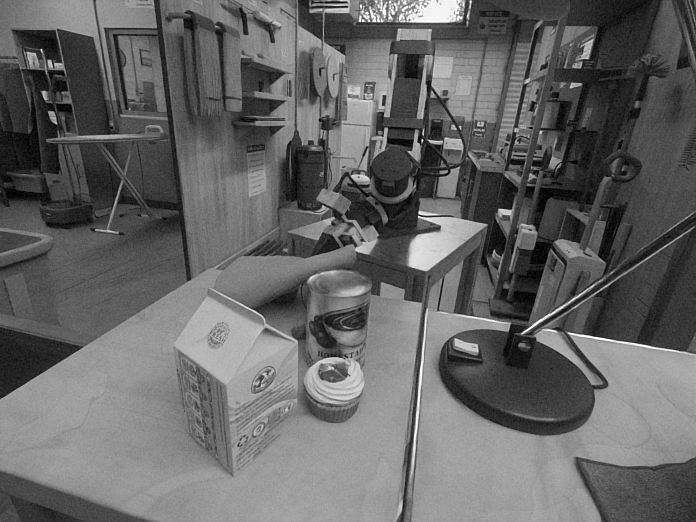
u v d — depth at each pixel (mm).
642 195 1801
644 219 1755
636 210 1834
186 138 1927
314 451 352
